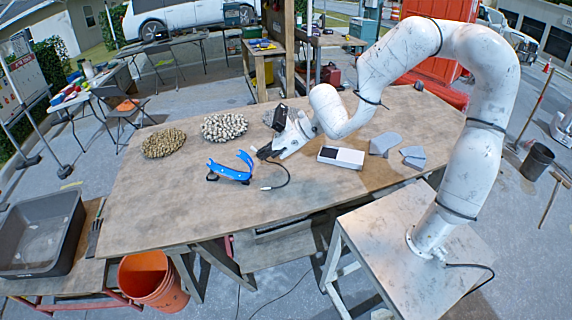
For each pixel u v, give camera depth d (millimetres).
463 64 308
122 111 1976
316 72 2336
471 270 515
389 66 383
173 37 3708
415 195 754
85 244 851
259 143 945
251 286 1104
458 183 350
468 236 605
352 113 1143
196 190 741
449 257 559
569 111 2102
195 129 1036
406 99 1300
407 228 651
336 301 959
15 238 728
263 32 2607
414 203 727
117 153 2135
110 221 614
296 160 863
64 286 658
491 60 257
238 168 828
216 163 849
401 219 679
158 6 5028
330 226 1200
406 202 732
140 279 1018
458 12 2716
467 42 273
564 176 1690
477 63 277
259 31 2769
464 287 480
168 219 643
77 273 725
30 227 844
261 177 793
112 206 663
